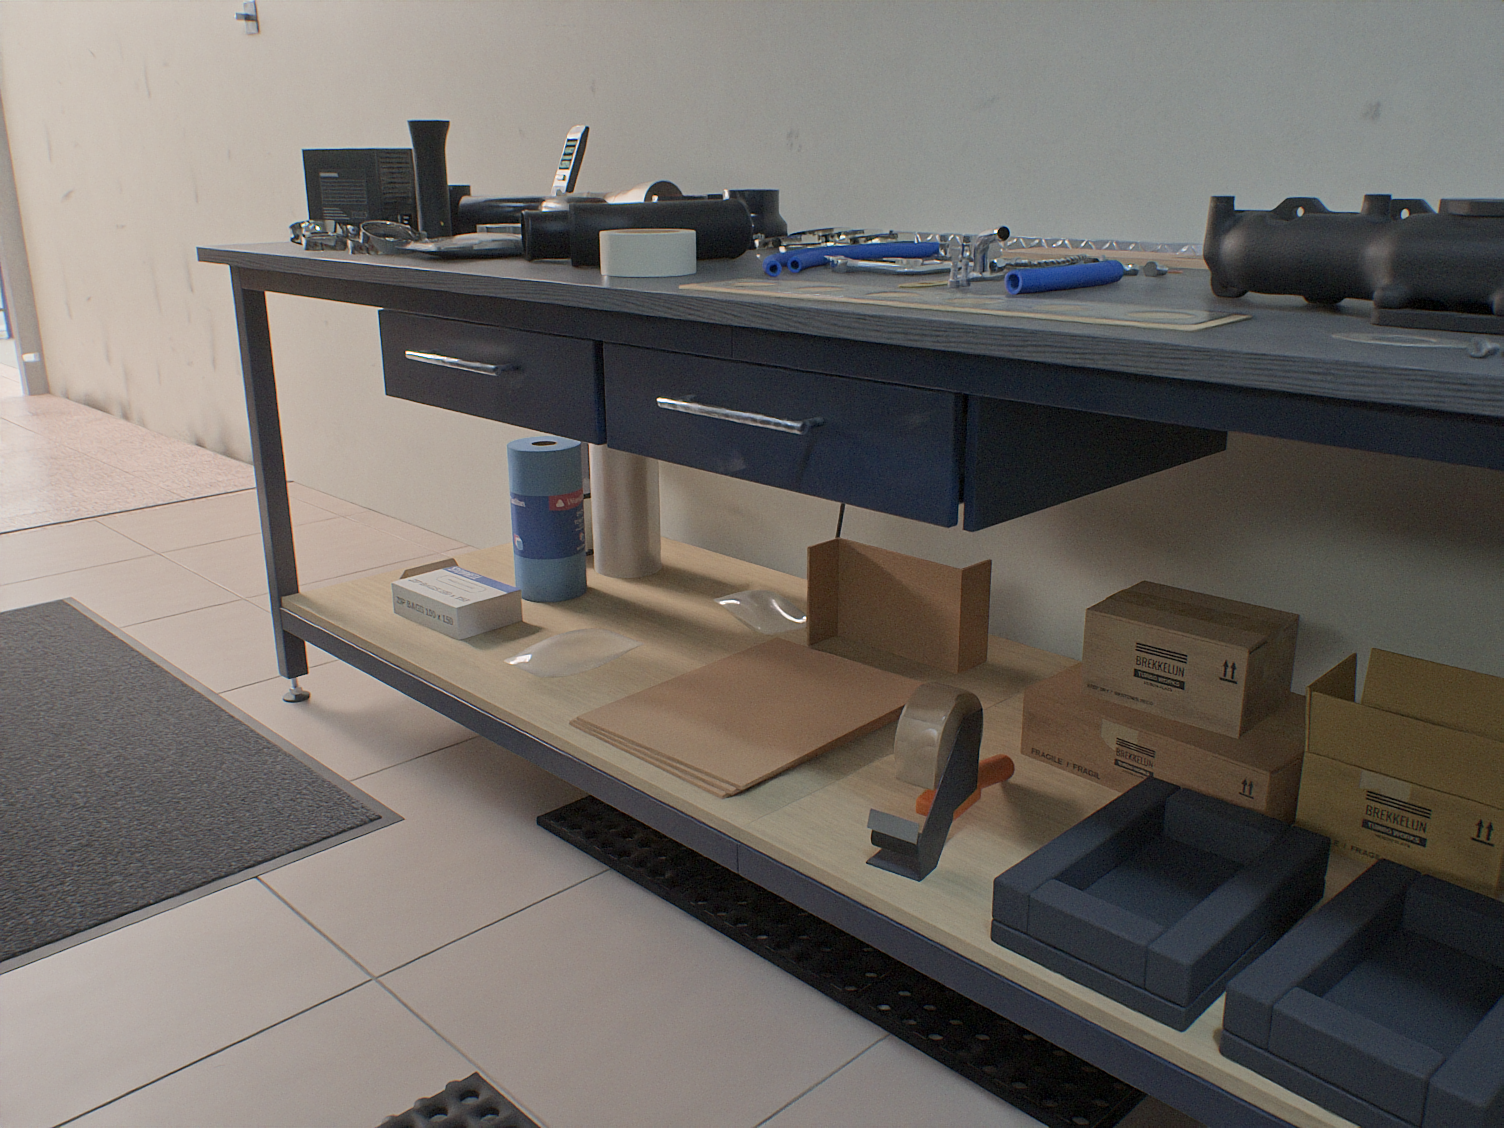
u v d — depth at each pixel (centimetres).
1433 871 133.0
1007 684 185.7
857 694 178.0
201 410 432.7
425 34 293.2
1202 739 146.7
